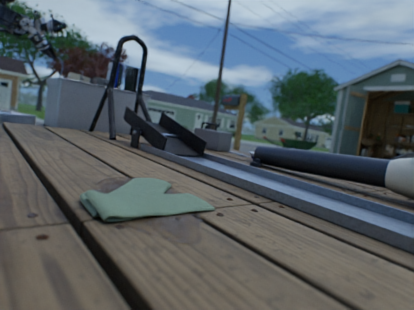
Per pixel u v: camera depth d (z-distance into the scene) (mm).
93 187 467
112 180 530
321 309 230
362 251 374
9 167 511
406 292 283
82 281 218
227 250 310
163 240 310
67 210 378
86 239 314
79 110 1489
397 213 573
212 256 291
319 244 375
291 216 483
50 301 191
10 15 1352
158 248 290
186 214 406
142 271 243
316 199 637
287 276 274
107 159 740
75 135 1156
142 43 1373
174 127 1195
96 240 292
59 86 1414
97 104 1542
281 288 251
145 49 1390
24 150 700
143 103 1419
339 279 287
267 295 237
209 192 560
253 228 396
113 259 258
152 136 989
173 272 250
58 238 279
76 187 452
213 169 719
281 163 1026
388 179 778
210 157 1022
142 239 304
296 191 693
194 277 247
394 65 6411
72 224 357
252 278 260
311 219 483
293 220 476
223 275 258
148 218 365
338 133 7391
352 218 456
